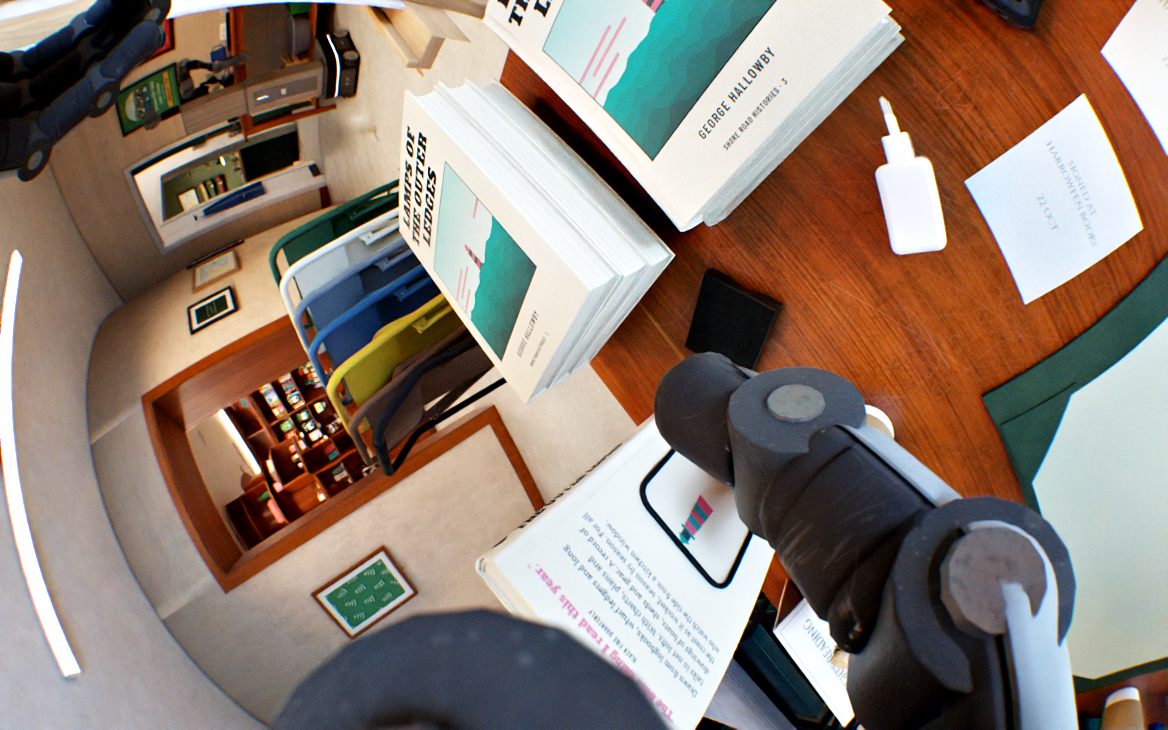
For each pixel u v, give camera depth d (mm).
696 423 61
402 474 2432
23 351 719
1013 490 167
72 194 1354
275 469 3838
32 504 538
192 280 2398
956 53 107
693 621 230
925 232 143
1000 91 99
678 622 225
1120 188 55
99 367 1665
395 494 2399
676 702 188
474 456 2747
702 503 304
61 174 1103
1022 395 149
